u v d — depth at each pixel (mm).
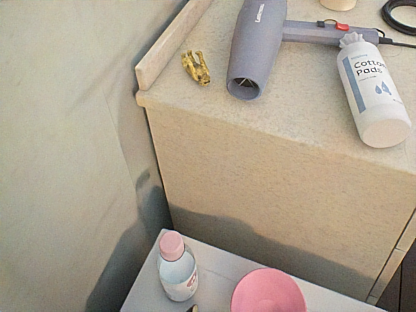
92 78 523
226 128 558
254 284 589
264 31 582
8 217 434
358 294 759
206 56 647
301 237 700
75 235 566
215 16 730
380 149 508
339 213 613
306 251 725
